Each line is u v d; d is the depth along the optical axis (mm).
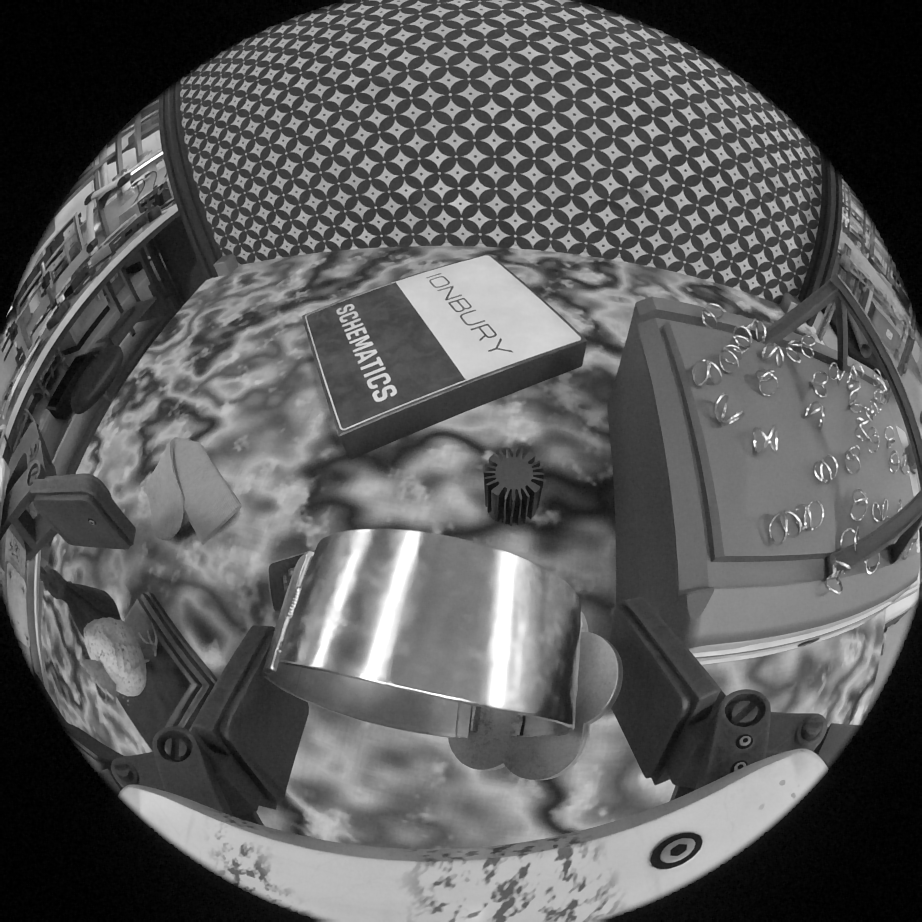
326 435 430
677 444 228
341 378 417
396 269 614
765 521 180
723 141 328
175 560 355
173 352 569
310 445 424
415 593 60
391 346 438
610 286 555
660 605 207
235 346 545
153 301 1776
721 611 162
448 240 639
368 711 95
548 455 396
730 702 52
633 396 311
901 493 163
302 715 86
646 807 203
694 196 448
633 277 571
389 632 55
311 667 53
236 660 70
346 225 633
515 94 381
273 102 385
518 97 385
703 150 365
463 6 202
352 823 215
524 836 205
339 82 368
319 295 593
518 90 373
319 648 55
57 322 645
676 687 58
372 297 499
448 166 514
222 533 371
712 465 202
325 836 204
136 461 439
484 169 510
